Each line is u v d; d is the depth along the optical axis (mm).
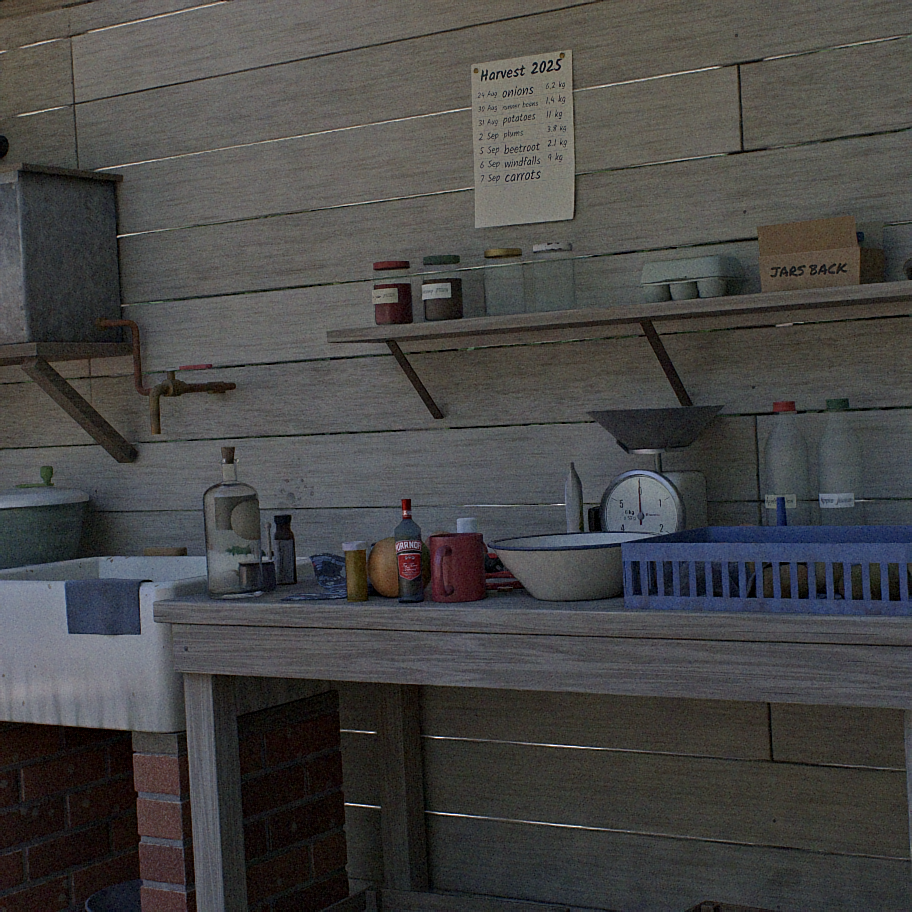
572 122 3054
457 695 3256
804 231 2681
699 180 2933
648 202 2987
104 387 3709
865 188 2776
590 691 2386
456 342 3217
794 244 2695
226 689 2820
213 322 3535
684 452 2975
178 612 2786
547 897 3171
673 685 2316
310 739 3160
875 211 2769
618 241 3022
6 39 3816
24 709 3042
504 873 3219
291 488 3447
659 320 2957
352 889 3416
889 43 2743
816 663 2204
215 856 2804
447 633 2510
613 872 3093
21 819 3230
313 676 2649
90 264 3575
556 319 2888
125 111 3635
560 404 3101
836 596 2364
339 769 3230
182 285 3575
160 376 3620
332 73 3338
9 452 3880
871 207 2773
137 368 3611
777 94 2849
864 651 2169
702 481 2831
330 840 3201
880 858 2828
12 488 3881
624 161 3006
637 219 3000
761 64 2861
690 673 2301
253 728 3027
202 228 3537
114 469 3708
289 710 3112
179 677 2875
